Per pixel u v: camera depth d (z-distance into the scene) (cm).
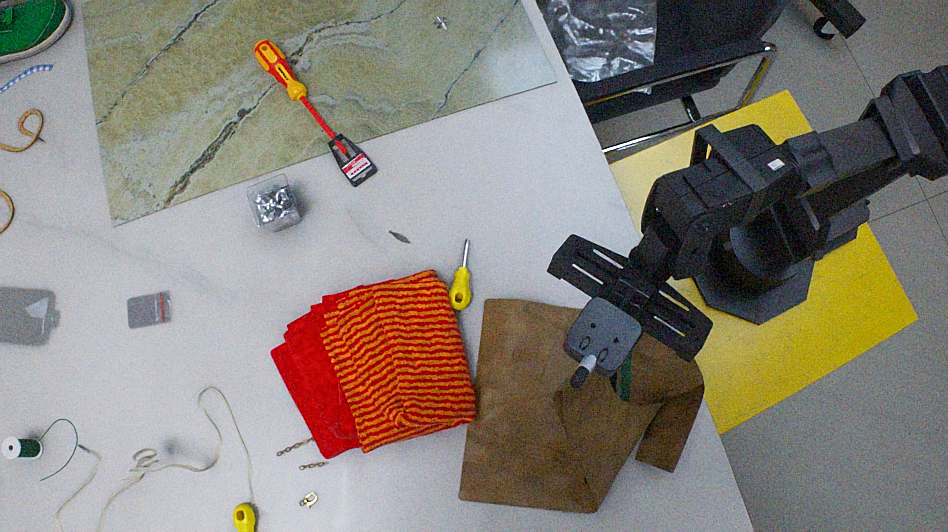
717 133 52.1
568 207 93.0
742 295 96.6
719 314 96.8
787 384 94.2
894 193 175.2
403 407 79.6
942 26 190.1
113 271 90.5
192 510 82.6
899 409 160.1
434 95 97.0
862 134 54.5
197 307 89.3
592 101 107.1
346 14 100.5
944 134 55.9
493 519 82.7
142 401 86.1
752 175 50.0
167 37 99.7
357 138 95.2
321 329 84.6
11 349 87.6
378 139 95.5
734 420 92.9
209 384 86.7
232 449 84.6
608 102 129.7
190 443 84.8
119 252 91.2
